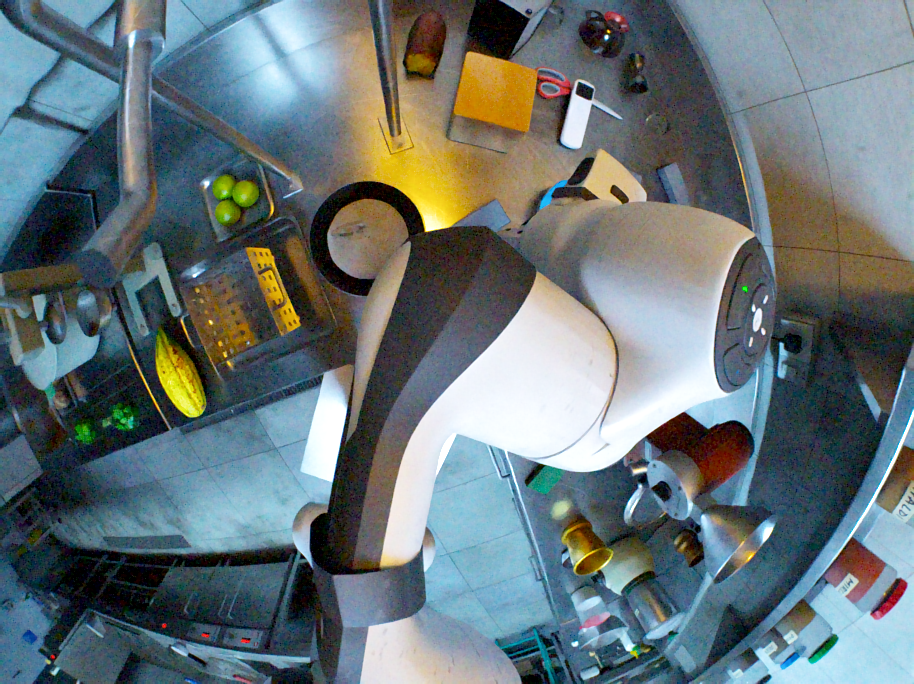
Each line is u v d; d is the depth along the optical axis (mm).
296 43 384
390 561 98
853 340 246
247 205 464
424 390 107
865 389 179
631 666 1675
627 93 496
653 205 131
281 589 1335
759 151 365
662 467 514
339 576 89
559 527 759
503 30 377
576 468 163
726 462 459
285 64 412
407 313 108
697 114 448
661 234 113
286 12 292
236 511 1584
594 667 1279
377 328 118
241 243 476
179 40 234
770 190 383
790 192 336
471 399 115
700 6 261
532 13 320
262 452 1503
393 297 116
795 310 416
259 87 418
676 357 108
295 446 1513
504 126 405
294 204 491
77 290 389
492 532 1827
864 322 238
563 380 125
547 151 519
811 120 213
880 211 153
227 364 539
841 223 244
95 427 525
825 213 273
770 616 252
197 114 198
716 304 87
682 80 427
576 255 171
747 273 84
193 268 462
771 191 382
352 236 367
